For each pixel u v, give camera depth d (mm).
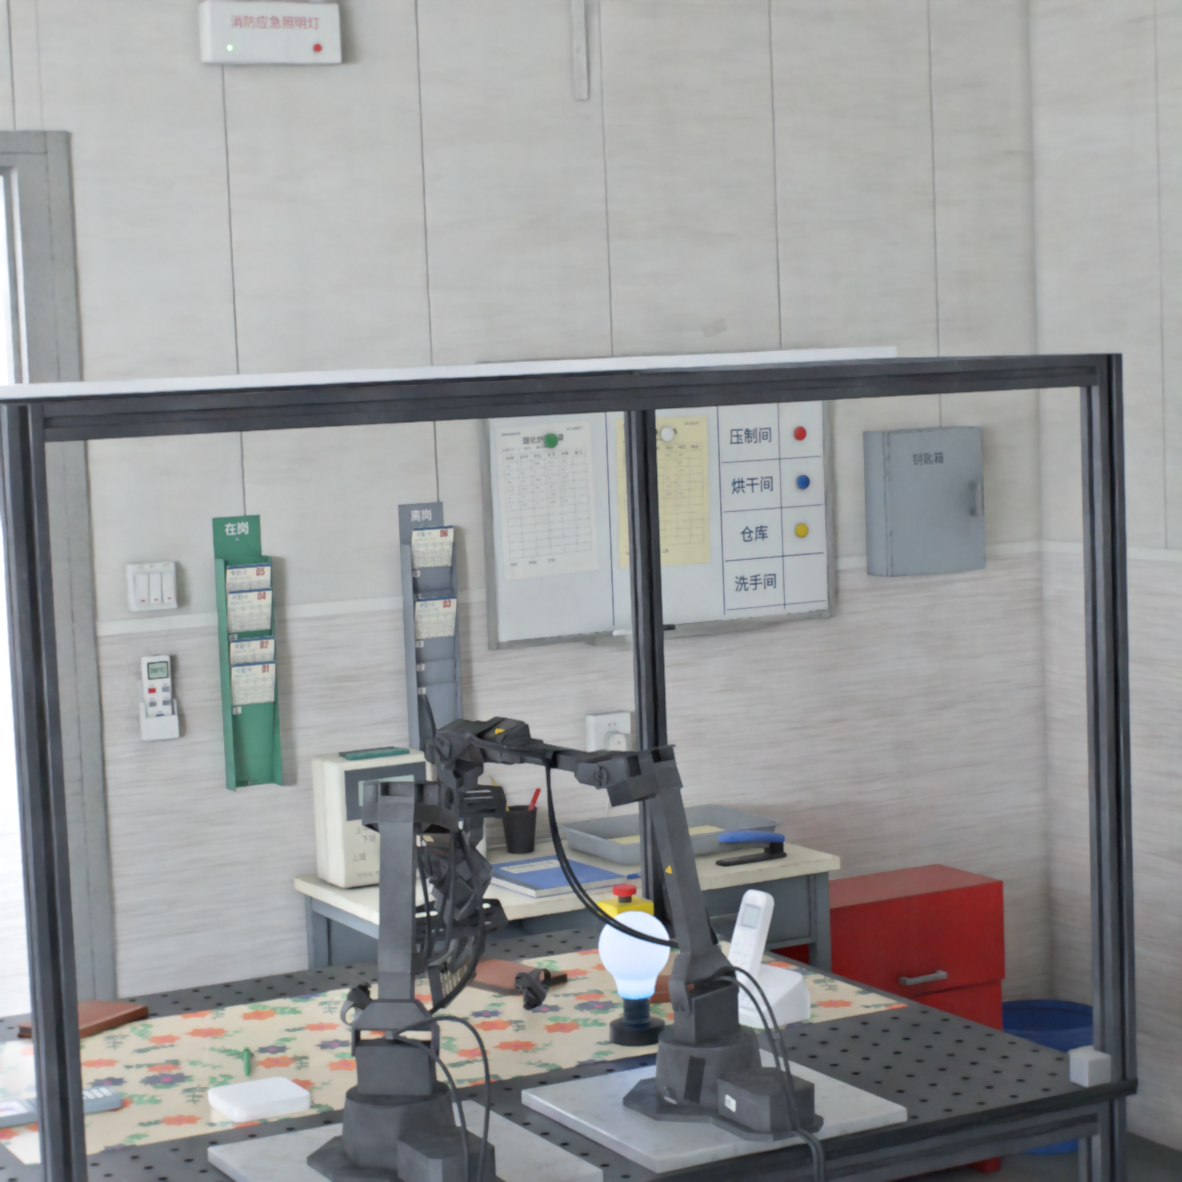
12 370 4774
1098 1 5528
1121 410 3357
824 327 5538
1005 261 5746
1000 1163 5505
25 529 2709
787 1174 3206
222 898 4989
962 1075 3483
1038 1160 5562
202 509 4922
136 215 4827
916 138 5617
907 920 5337
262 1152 3206
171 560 4900
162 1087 3573
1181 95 5328
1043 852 5897
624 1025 3698
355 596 5078
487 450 5172
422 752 4966
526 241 5201
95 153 4783
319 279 5002
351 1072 3612
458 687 5151
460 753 3538
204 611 4937
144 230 4836
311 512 5025
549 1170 3094
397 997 3147
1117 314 5555
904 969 5342
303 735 5046
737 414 5441
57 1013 2765
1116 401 3352
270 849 5029
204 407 2789
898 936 5330
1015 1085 3427
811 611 5556
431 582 5120
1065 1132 3402
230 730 4934
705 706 5460
